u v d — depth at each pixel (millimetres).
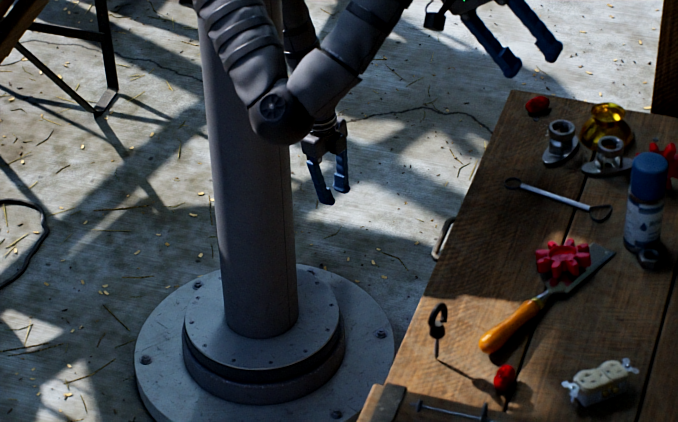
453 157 3986
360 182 3923
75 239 3793
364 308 3512
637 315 2302
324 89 2375
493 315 2311
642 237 2380
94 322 3575
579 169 2560
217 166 3072
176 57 4358
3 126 4143
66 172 3989
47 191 3934
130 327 3559
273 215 3125
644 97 4152
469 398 2189
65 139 4093
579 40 4360
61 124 4142
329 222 3811
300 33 3194
